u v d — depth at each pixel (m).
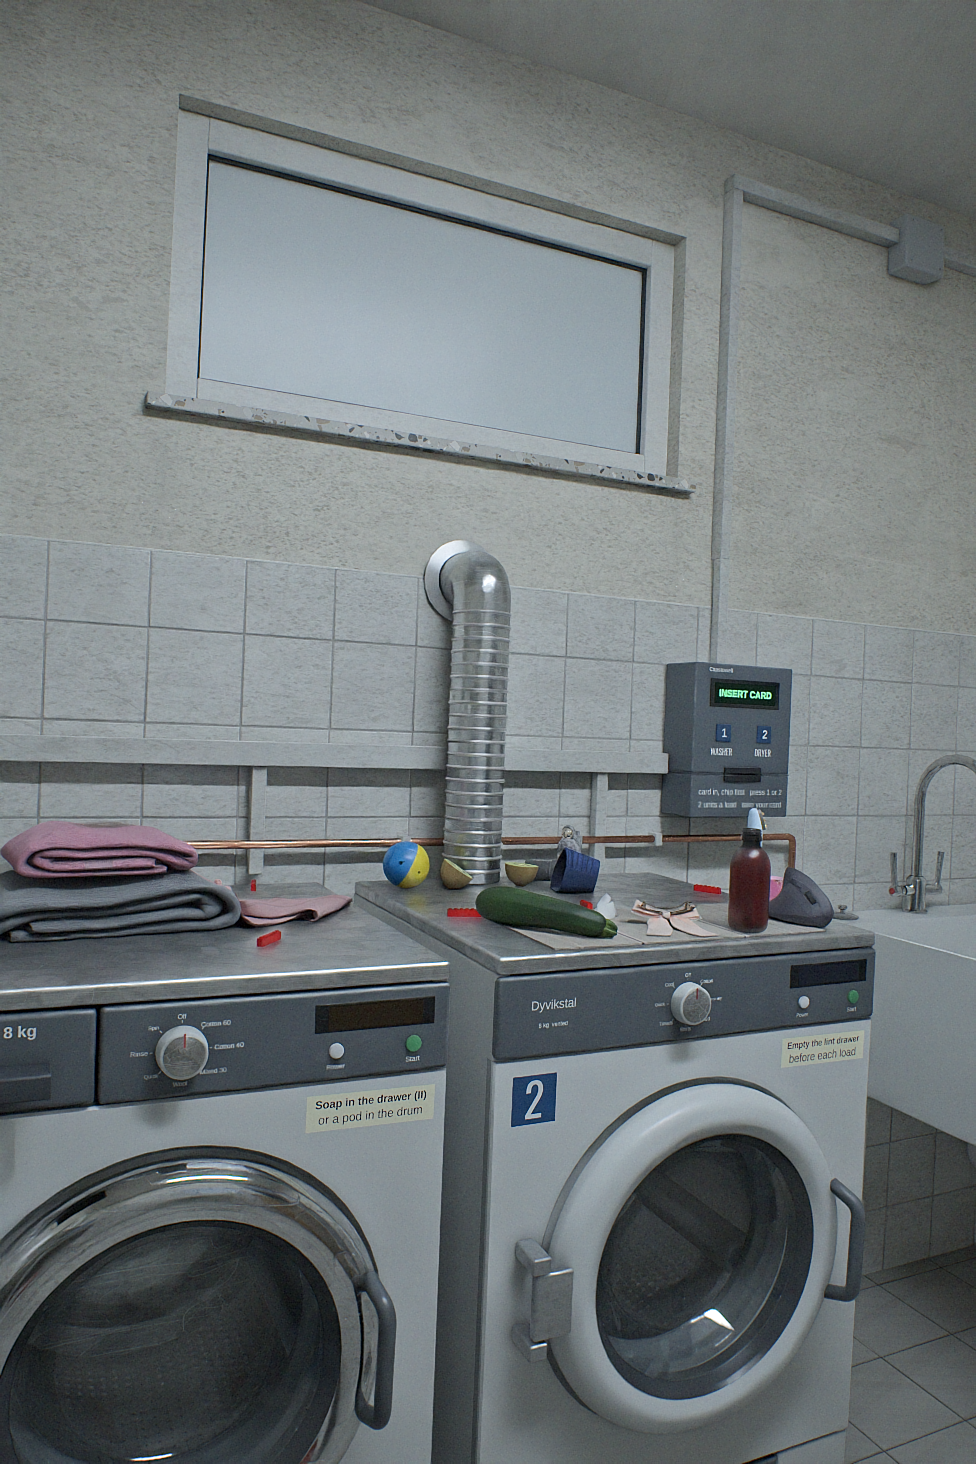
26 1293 0.925
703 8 1.702
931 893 2.236
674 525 2.020
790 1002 1.355
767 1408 1.364
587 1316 1.183
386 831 1.774
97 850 1.216
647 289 2.042
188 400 1.597
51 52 1.520
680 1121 1.235
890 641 2.264
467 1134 1.238
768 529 2.119
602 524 1.950
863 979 1.409
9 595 1.512
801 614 2.162
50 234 1.528
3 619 1.510
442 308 1.870
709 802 1.934
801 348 2.145
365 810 1.757
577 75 1.899
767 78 1.881
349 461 1.736
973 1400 1.851
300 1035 1.073
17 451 1.518
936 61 1.805
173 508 1.616
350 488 1.738
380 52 1.739
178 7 1.596
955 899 2.373
